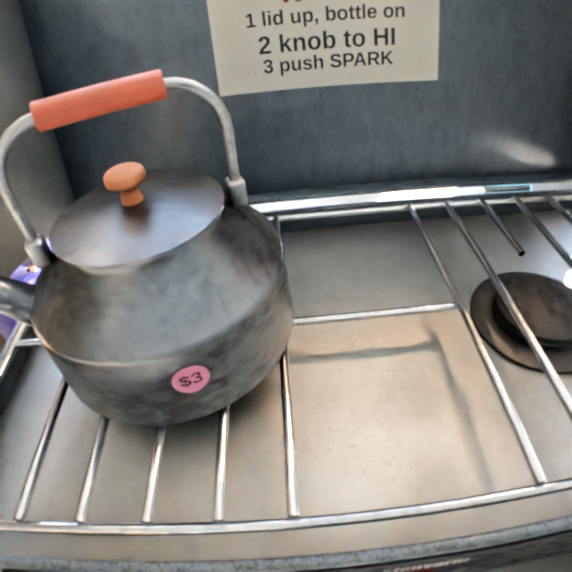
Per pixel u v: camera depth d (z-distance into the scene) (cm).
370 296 32.5
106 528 18.2
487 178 39.9
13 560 17.3
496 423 23.4
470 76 35.7
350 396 25.9
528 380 25.3
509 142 39.0
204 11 32.4
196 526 18.1
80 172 39.3
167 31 33.1
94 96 17.0
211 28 33.1
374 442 23.4
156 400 20.2
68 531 18.2
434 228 38.7
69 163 38.7
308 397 26.1
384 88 36.2
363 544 19.2
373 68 35.3
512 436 22.6
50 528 18.2
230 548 19.6
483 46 34.2
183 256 19.5
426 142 38.9
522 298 28.4
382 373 27.0
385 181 41.0
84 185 40.0
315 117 37.5
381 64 35.1
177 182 22.8
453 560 17.3
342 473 22.2
